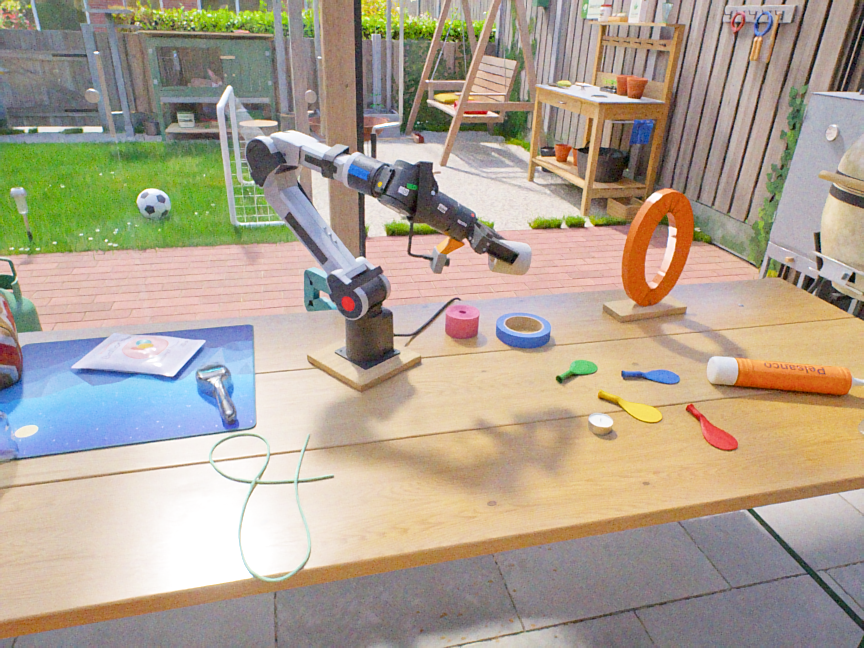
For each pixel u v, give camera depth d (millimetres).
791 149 3531
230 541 735
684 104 4429
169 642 1436
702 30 4184
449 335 1232
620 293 1458
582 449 917
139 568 695
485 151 6991
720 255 4036
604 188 4702
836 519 1873
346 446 906
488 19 5682
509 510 797
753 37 3757
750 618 1547
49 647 1415
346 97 2414
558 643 1467
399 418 973
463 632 1484
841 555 1744
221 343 1167
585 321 1314
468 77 5880
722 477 870
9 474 827
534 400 1032
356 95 2456
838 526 1847
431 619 1514
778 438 958
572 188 5546
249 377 1062
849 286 2303
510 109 6092
